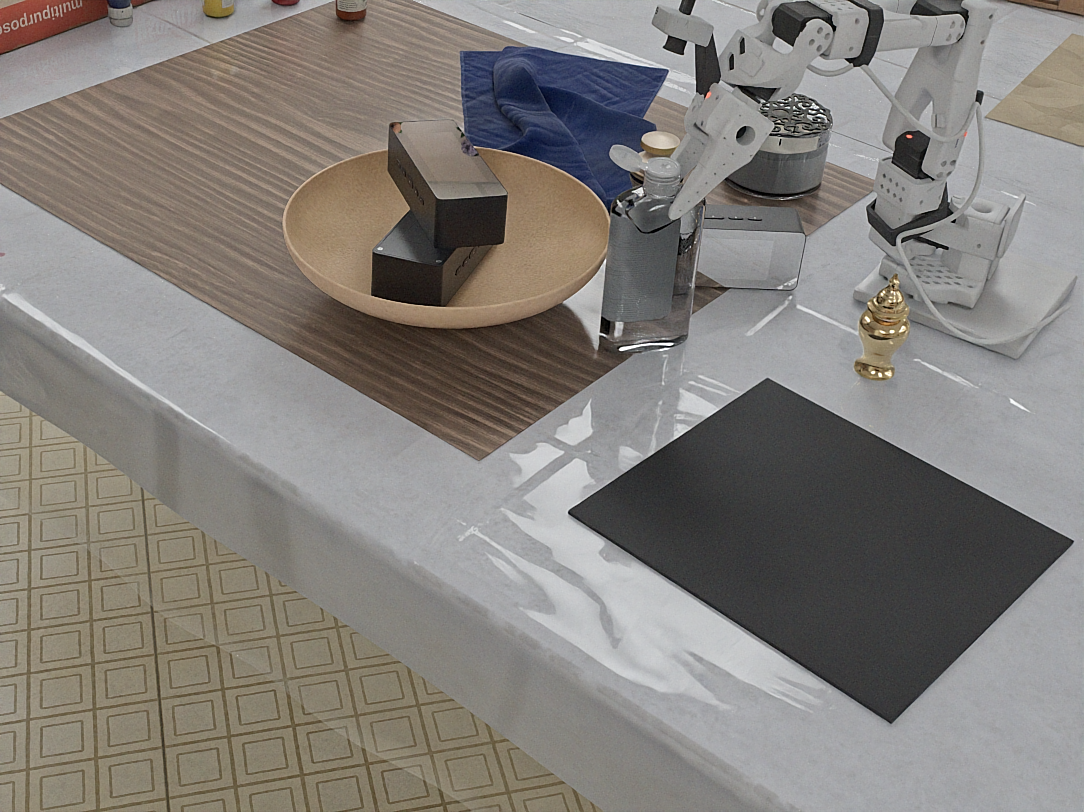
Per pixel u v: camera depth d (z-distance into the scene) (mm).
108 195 1353
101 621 1943
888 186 1238
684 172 1148
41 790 1723
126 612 1958
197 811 1711
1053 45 1764
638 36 1719
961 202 1254
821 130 1387
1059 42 1772
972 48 1153
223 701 1845
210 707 1836
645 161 1344
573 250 1240
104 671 1874
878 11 1084
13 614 1945
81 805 1709
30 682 1853
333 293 1130
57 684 1853
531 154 1453
